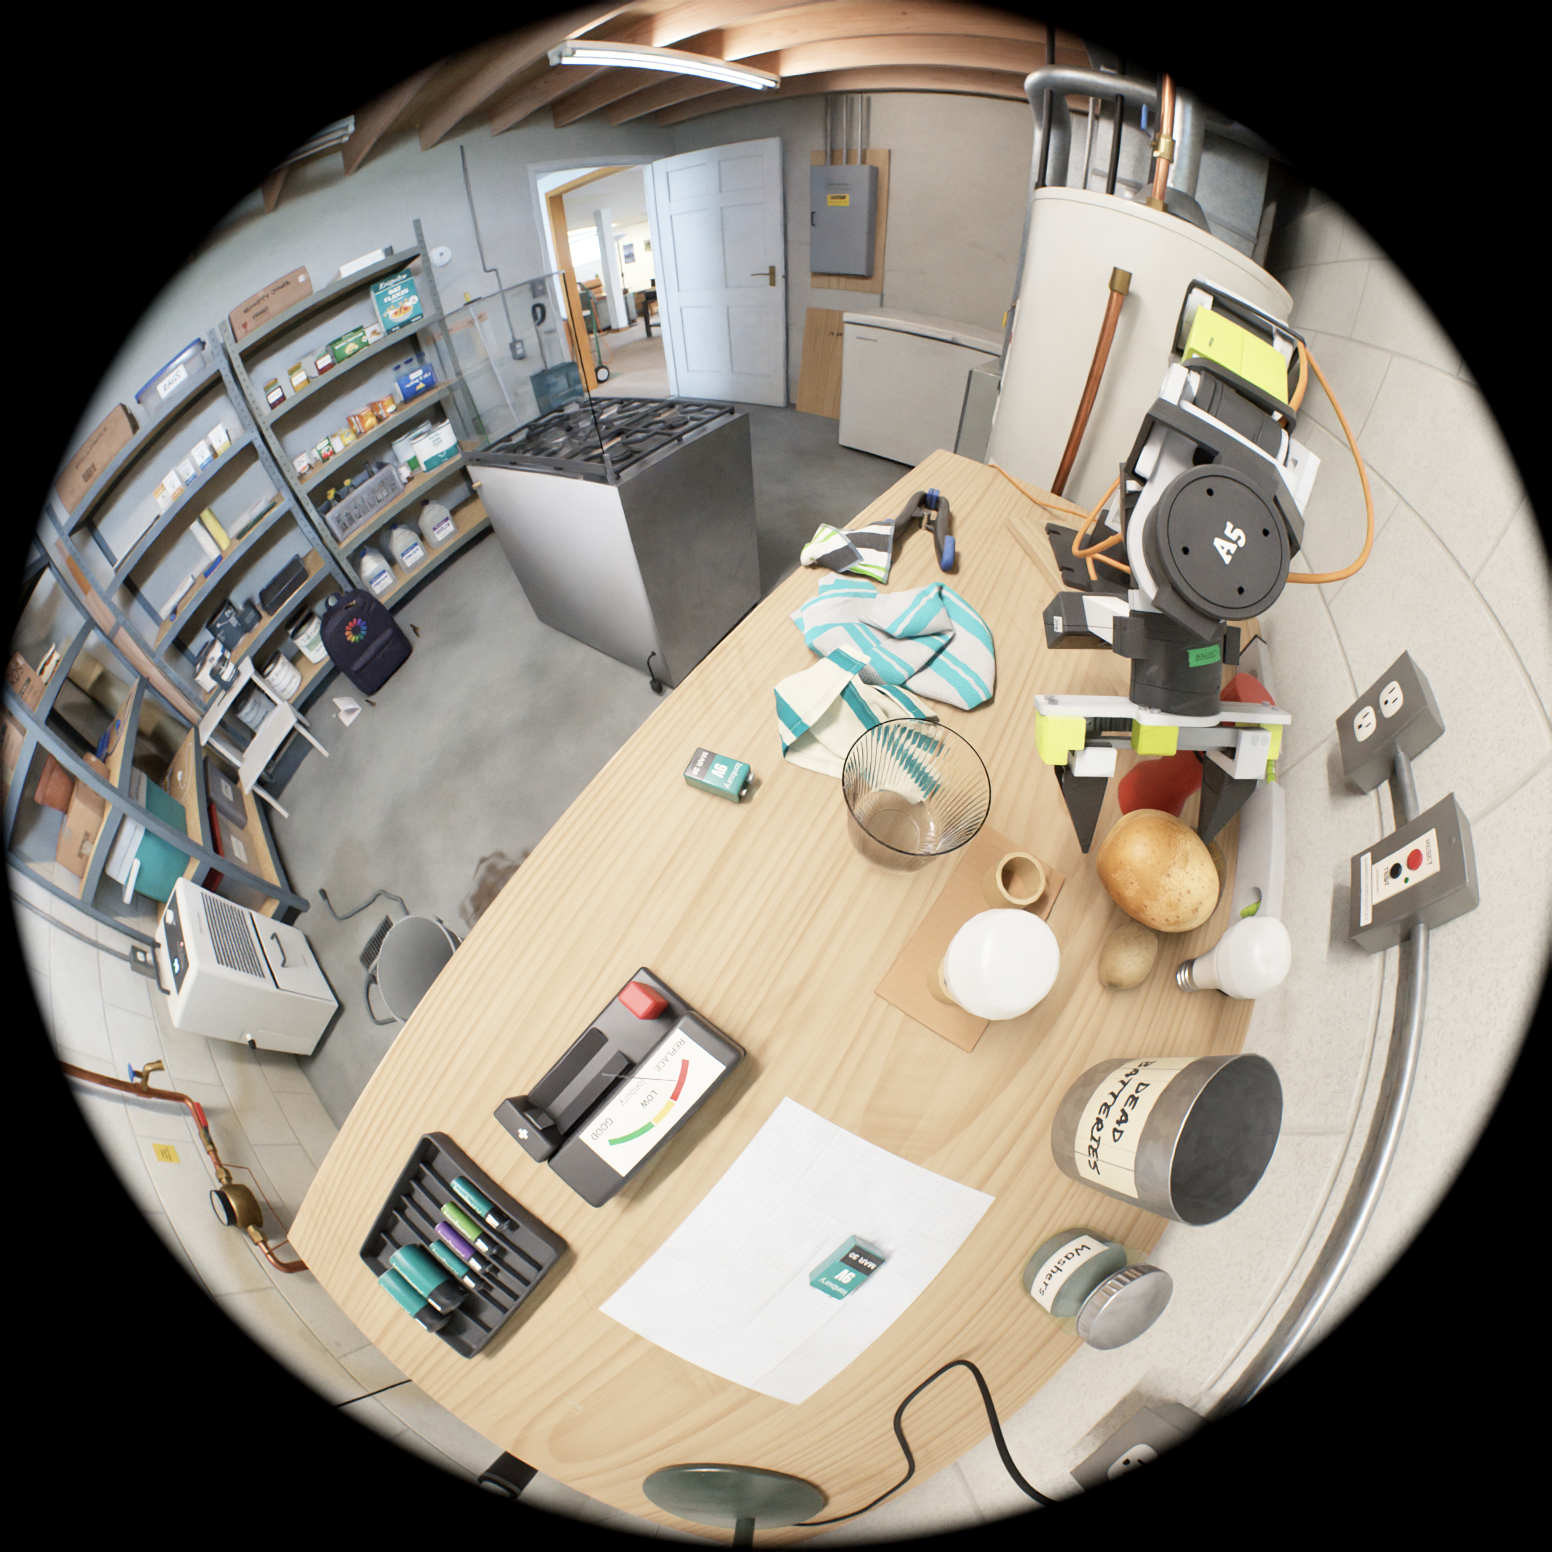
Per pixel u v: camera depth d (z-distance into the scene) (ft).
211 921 1.918
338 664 4.435
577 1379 0.379
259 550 3.787
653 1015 0.850
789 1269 0.632
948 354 5.244
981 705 1.325
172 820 2.037
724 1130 0.811
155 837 1.655
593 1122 0.720
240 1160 0.990
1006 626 1.487
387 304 2.731
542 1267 0.577
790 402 9.309
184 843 1.926
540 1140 0.675
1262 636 1.631
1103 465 1.983
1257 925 0.653
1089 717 0.760
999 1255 0.612
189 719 3.193
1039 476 2.352
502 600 5.908
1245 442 0.355
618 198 9.242
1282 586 0.324
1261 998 0.847
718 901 1.066
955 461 2.114
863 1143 0.791
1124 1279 0.351
